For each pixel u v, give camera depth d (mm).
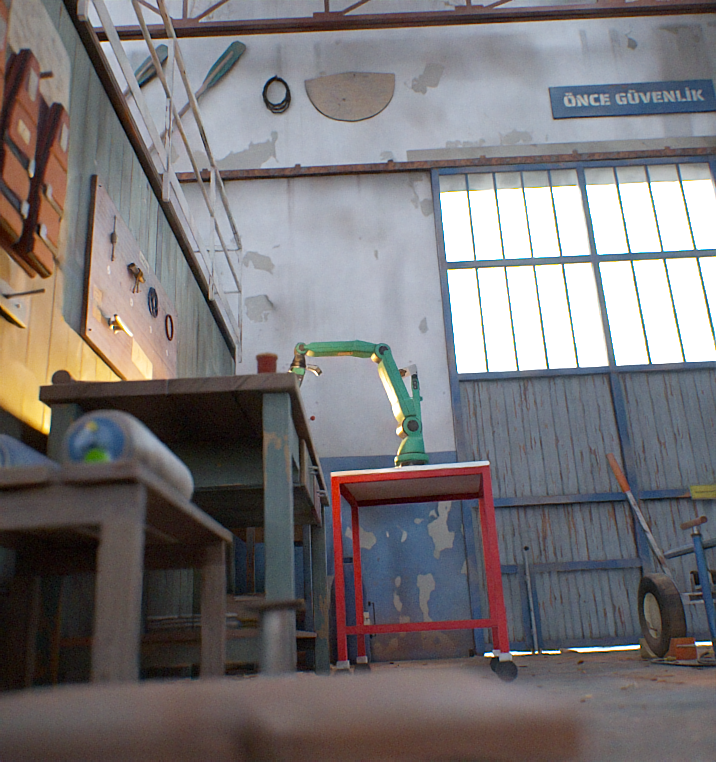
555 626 5514
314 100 7081
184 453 2569
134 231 3272
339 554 2747
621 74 7159
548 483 5854
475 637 5450
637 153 6752
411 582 5680
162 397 2113
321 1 7481
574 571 5634
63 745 331
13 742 332
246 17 7426
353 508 3346
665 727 1259
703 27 7328
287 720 350
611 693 1944
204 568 1802
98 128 2861
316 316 6388
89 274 2624
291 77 7188
